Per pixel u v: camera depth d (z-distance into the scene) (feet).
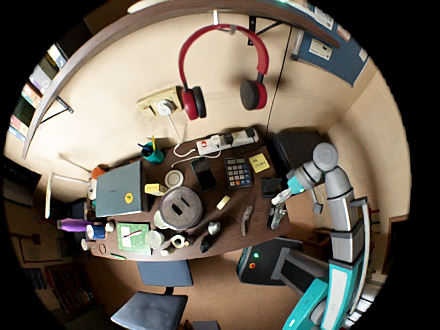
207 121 1.617
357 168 1.418
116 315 0.803
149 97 0.954
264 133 2.161
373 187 0.898
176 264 2.249
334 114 1.478
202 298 3.111
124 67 0.580
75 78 0.358
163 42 0.493
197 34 0.264
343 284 0.267
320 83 0.851
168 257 1.464
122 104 0.949
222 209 1.589
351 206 0.428
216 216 1.571
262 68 0.475
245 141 1.718
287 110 1.525
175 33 0.437
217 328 2.406
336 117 1.569
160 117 1.235
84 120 0.849
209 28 0.237
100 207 1.435
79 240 2.409
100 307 2.375
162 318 1.026
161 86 0.928
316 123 1.881
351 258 0.307
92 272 3.481
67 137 0.869
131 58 0.529
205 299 3.089
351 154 1.553
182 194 1.111
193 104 0.632
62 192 2.110
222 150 1.824
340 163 2.027
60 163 1.162
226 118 1.621
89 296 2.484
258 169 1.649
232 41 0.562
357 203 0.370
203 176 1.706
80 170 1.668
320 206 0.664
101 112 0.900
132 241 1.524
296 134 1.754
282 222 1.446
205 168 1.736
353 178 1.601
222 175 1.716
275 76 0.929
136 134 1.478
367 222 0.263
